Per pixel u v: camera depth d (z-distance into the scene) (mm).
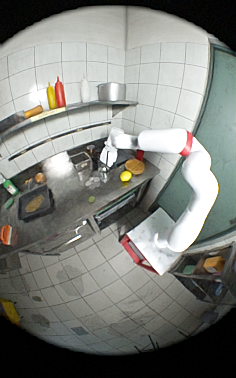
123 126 1033
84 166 807
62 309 394
